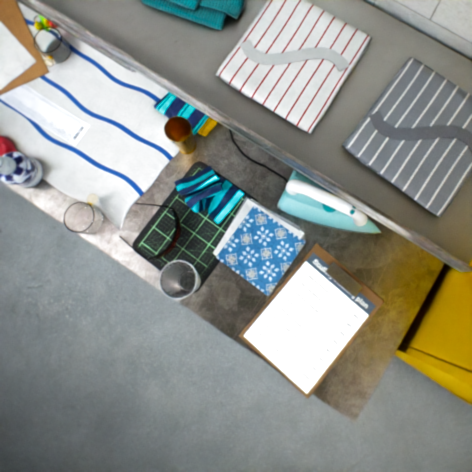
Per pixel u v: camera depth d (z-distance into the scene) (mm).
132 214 1362
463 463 2032
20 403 2092
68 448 2051
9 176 1284
